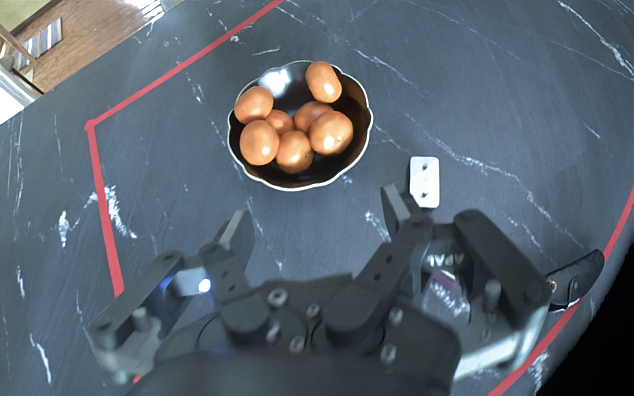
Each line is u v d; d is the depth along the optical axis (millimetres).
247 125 353
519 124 217
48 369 300
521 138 207
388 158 303
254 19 604
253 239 147
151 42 735
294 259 288
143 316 84
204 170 435
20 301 405
